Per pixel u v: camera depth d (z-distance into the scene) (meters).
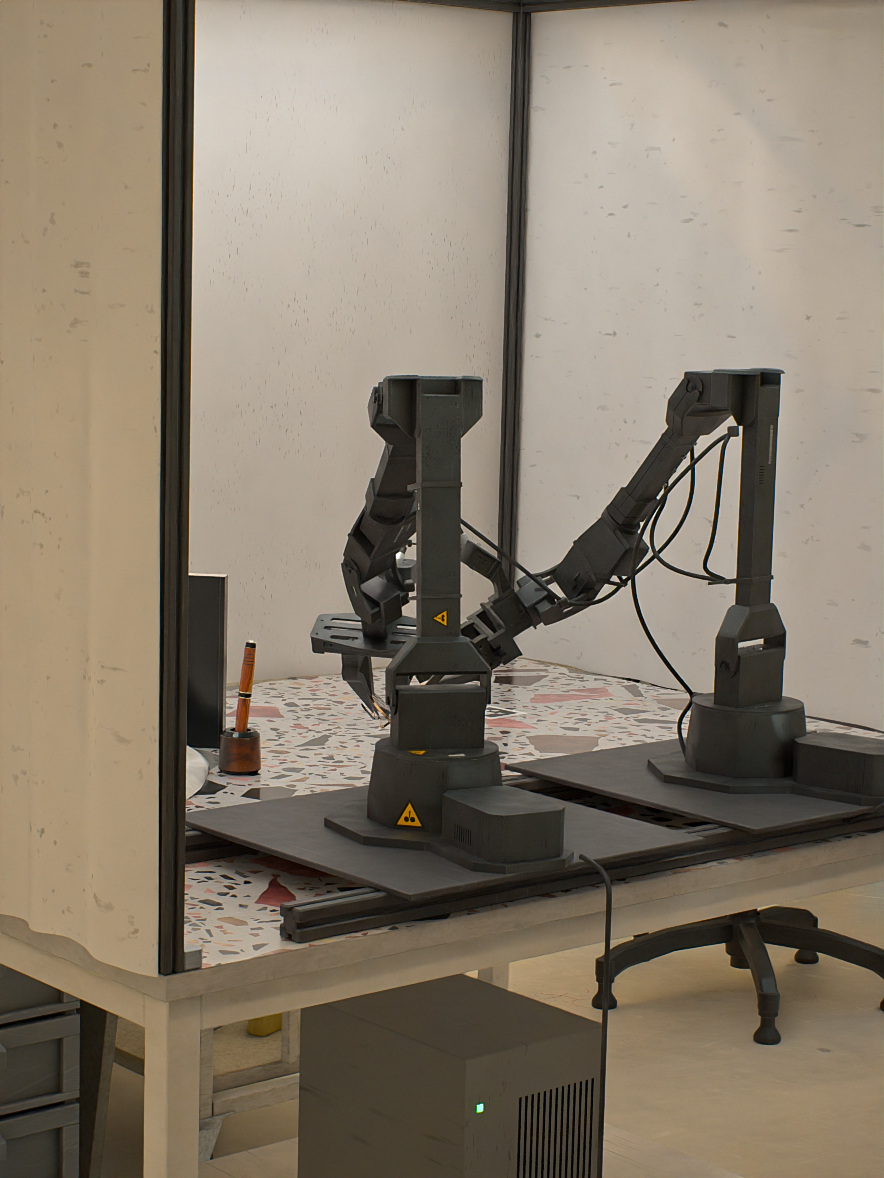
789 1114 4.447
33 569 2.207
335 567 3.601
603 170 3.607
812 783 2.723
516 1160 3.056
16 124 2.189
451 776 2.459
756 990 4.885
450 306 3.691
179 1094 2.158
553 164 3.690
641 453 3.600
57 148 2.139
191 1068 2.163
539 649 3.784
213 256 3.417
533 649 3.792
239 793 2.825
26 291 2.202
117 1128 4.291
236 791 2.834
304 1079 3.230
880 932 5.658
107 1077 3.848
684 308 3.505
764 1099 4.523
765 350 3.393
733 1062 4.725
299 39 3.460
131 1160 4.145
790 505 3.377
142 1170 4.101
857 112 3.257
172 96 2.025
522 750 3.106
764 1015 4.834
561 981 5.217
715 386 2.744
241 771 2.913
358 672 2.878
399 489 2.673
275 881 2.441
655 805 2.663
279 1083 3.998
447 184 3.659
